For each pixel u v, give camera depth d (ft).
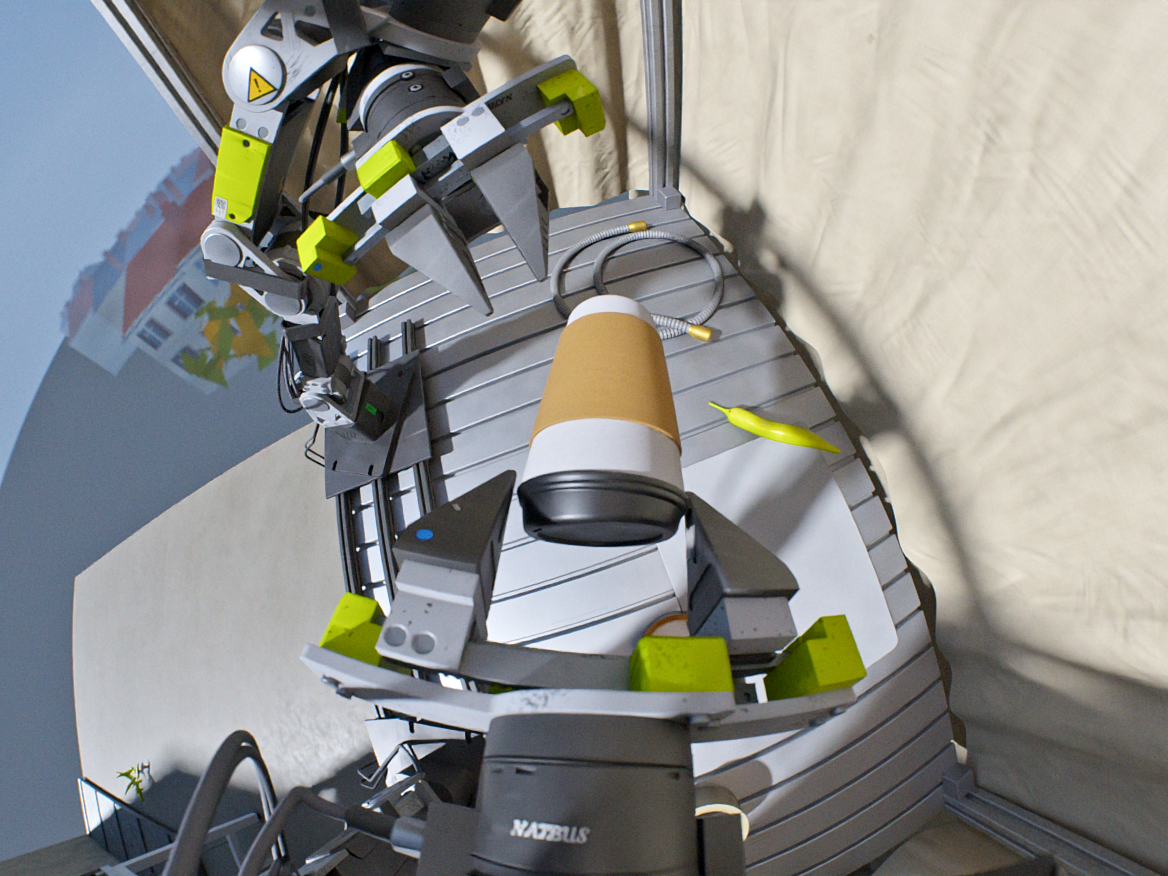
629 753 0.195
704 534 0.410
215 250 0.570
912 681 1.027
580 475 0.386
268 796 0.256
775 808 0.928
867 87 0.643
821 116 0.900
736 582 0.328
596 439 0.408
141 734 2.852
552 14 1.117
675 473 0.429
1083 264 0.294
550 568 1.479
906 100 0.539
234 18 0.481
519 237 0.463
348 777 2.949
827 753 0.992
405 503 1.668
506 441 1.725
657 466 0.409
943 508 1.015
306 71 0.312
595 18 1.171
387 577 1.468
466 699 0.245
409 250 0.469
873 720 1.004
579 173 2.124
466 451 1.731
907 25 0.354
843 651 0.274
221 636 3.818
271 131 0.404
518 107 0.444
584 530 0.456
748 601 0.325
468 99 0.459
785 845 0.828
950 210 0.626
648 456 0.409
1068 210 0.274
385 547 1.536
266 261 0.673
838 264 1.249
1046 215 0.336
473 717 0.255
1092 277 0.283
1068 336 0.405
